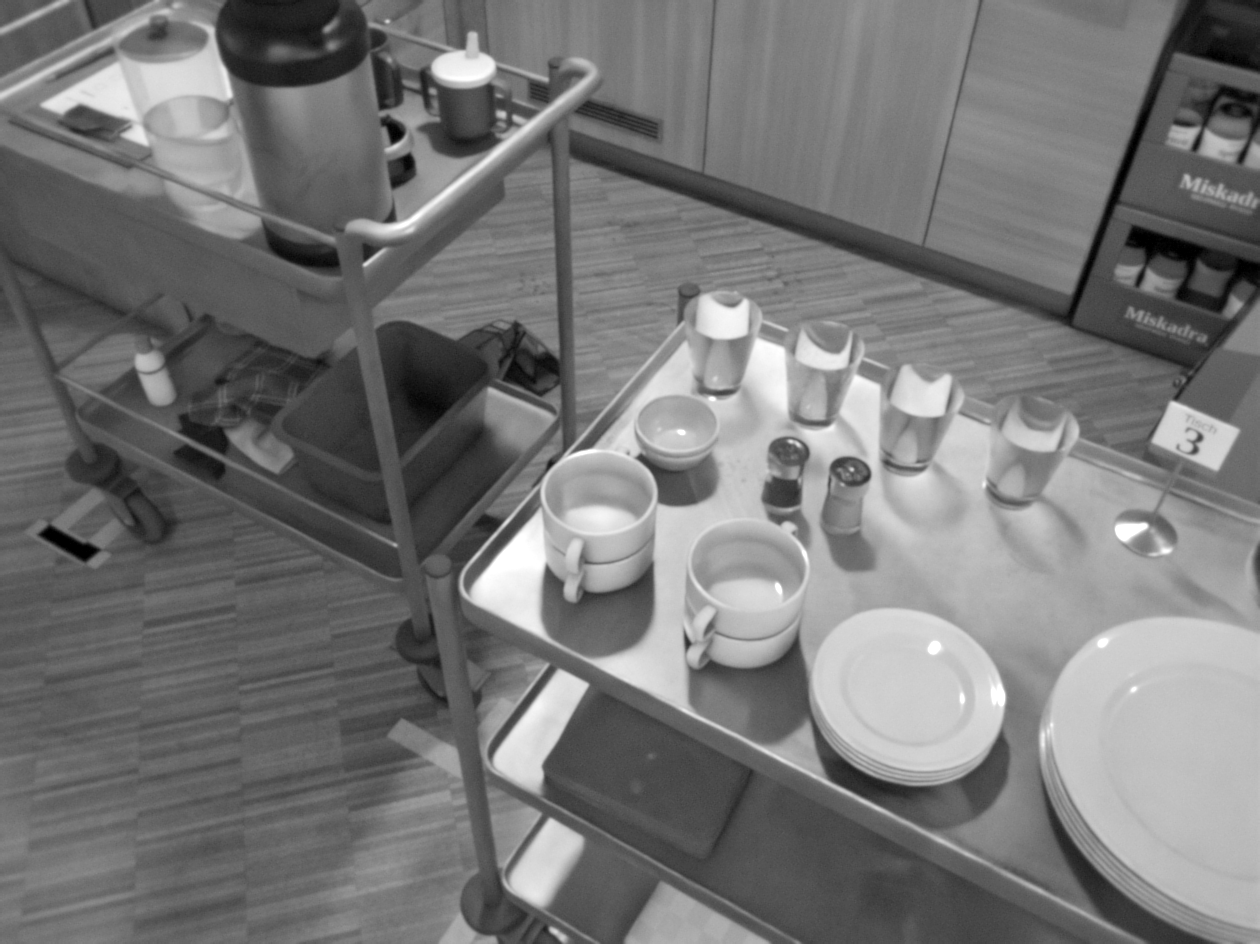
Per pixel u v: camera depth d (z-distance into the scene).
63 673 2.024
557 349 2.628
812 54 2.578
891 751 0.932
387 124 1.566
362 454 1.972
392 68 1.588
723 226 2.962
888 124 2.591
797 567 1.015
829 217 2.900
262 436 1.993
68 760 1.910
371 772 1.904
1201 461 1.056
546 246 2.891
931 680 0.988
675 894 1.477
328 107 1.273
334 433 1.948
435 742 1.943
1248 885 0.854
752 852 1.229
